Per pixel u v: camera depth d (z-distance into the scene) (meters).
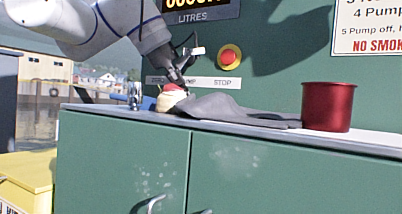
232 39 0.667
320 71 0.557
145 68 0.828
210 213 0.390
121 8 0.561
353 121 0.525
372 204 0.286
